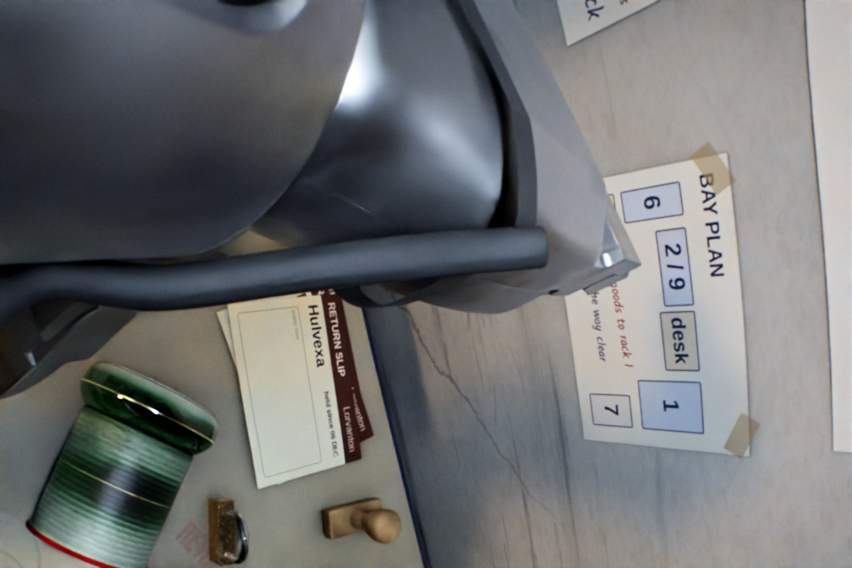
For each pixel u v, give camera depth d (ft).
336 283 0.254
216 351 1.508
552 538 1.974
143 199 0.168
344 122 0.216
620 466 1.677
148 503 1.168
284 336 1.616
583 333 1.606
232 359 1.539
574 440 1.767
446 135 0.241
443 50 0.231
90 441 1.114
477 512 2.208
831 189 1.043
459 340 1.965
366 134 0.224
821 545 1.311
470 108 0.244
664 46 1.166
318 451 1.720
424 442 2.290
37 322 0.341
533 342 1.748
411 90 0.222
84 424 1.133
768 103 1.069
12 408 1.198
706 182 1.217
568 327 1.640
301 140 0.191
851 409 1.161
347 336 1.762
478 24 0.255
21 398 1.209
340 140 0.221
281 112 0.175
